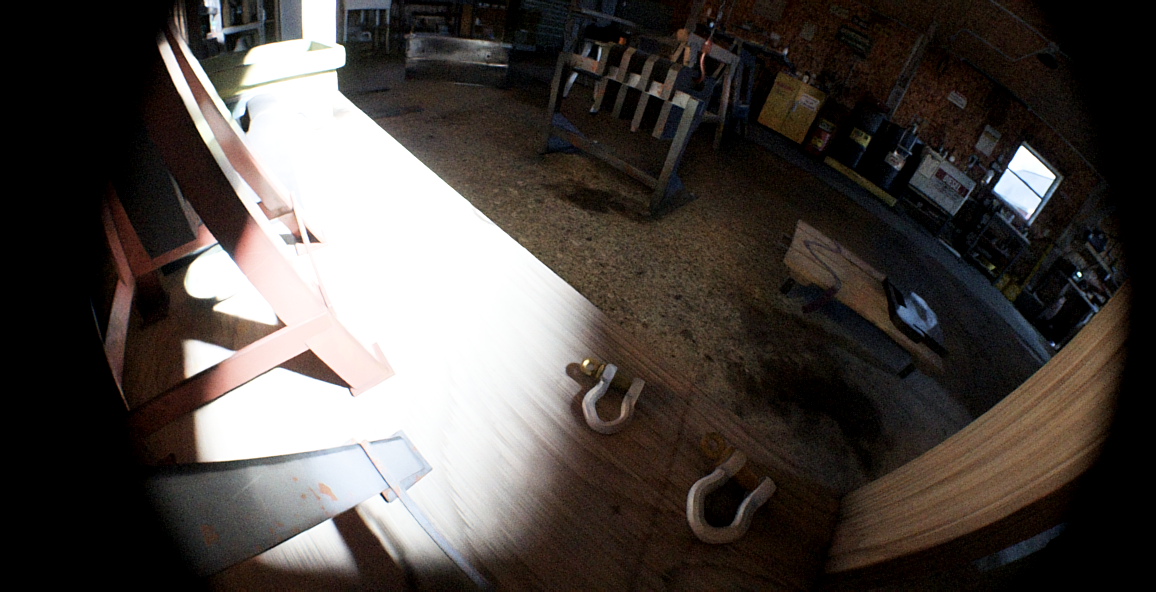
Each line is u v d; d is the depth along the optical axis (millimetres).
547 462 218
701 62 1056
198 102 113
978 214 3361
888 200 3775
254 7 1621
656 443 251
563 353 293
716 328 883
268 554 105
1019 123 2531
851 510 221
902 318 869
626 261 997
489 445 215
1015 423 114
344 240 312
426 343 259
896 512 170
